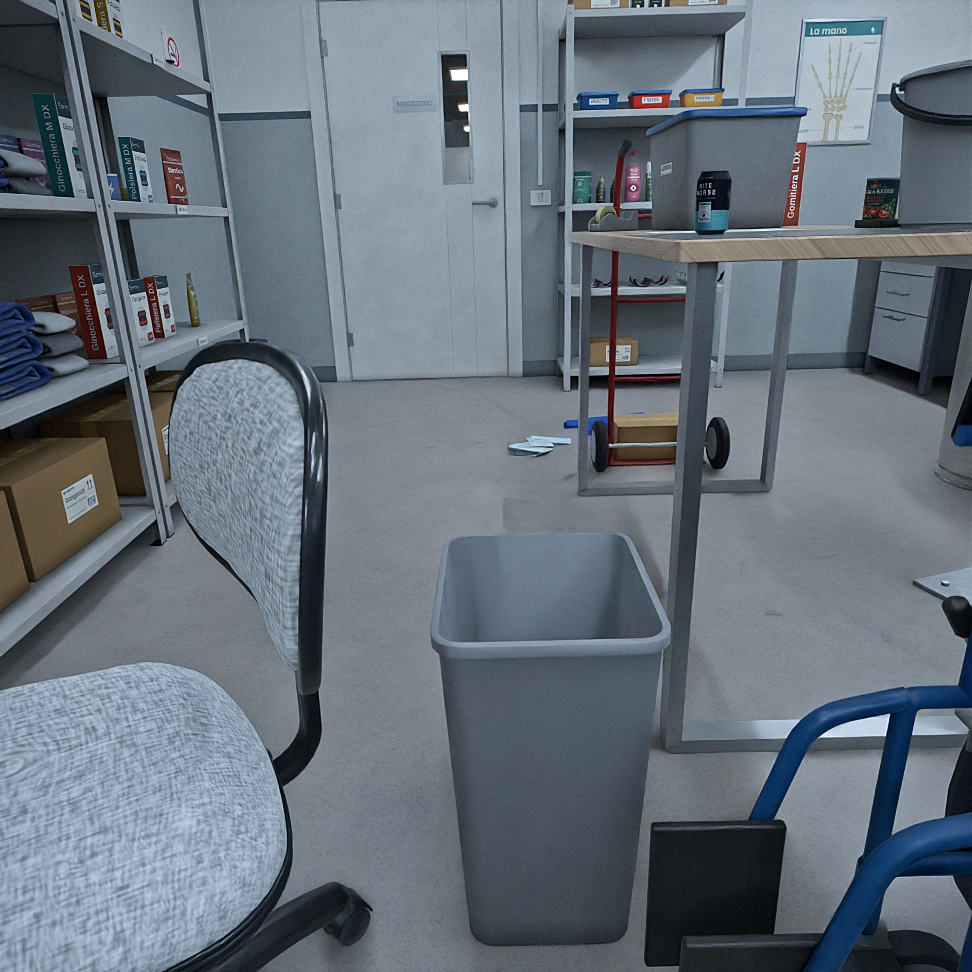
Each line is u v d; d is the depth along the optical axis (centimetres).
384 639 167.4
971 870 74.3
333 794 121.8
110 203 196.0
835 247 97.7
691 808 116.9
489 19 387.2
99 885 49.8
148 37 319.2
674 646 121.4
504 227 422.5
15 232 225.9
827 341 445.1
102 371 194.6
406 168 411.7
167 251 332.5
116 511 207.8
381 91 398.6
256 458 52.5
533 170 412.2
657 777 123.6
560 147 407.1
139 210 212.7
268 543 47.9
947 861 74.5
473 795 85.6
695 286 101.9
